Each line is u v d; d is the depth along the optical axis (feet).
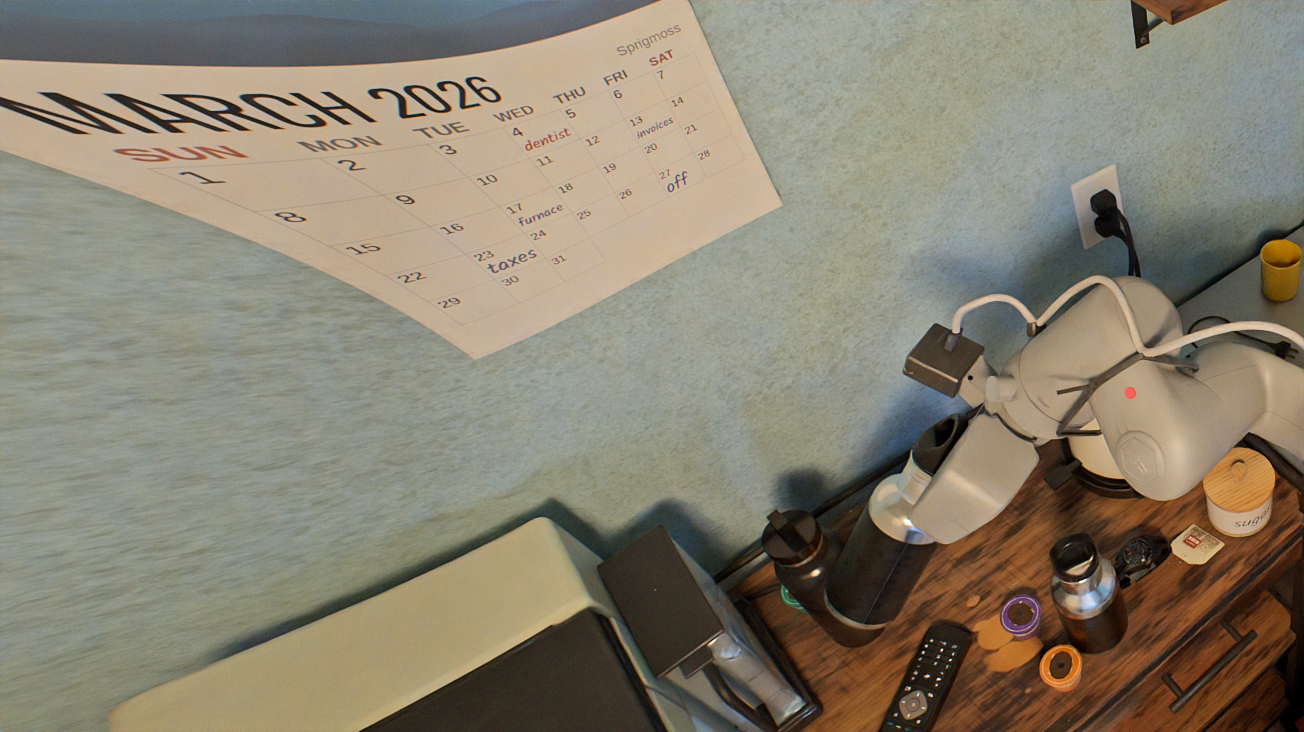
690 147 2.492
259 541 2.412
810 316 3.168
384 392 2.318
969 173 3.316
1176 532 3.672
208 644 2.526
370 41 1.939
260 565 2.450
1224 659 3.545
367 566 2.569
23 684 2.433
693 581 2.633
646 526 3.116
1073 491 3.786
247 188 1.993
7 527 2.229
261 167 1.982
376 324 2.223
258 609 2.518
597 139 2.282
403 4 1.931
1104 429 1.943
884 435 3.778
